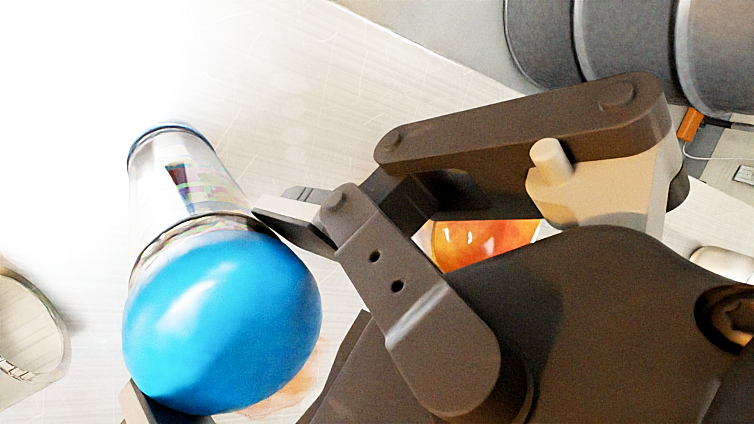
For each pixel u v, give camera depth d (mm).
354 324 78
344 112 319
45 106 238
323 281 363
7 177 242
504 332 59
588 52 1207
